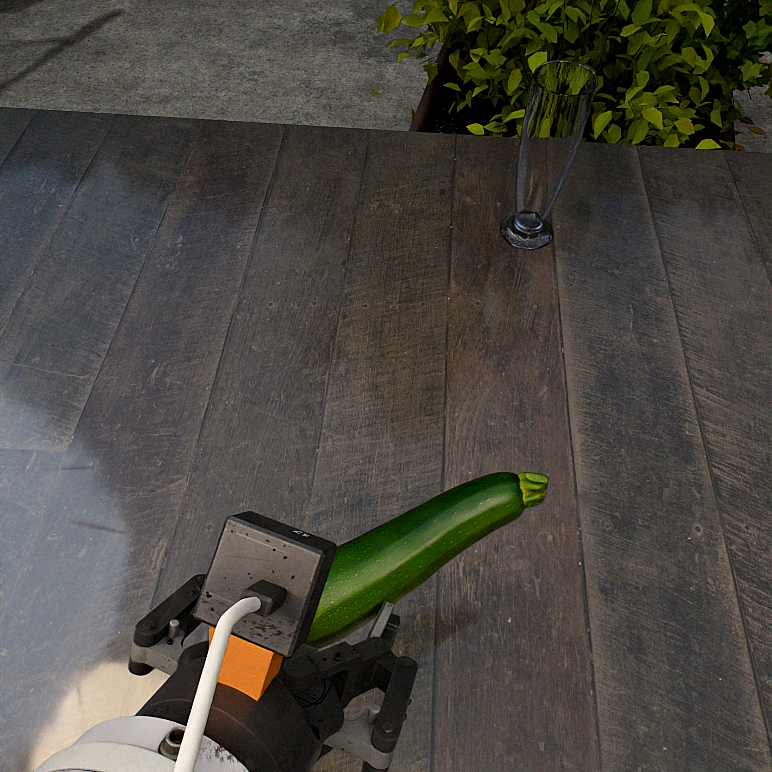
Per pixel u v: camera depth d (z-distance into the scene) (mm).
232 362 676
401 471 608
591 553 566
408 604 539
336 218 802
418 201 822
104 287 733
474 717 492
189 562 556
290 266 755
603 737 486
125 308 716
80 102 2288
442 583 549
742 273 758
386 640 355
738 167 869
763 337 705
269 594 226
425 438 628
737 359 687
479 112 1590
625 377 672
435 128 1550
